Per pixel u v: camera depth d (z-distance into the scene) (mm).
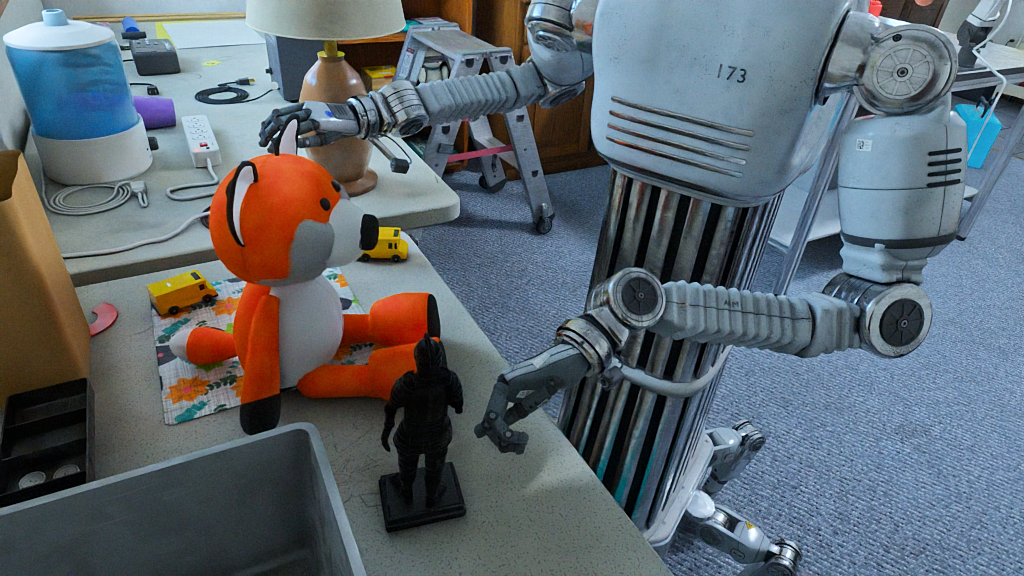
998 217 3130
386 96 960
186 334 777
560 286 2338
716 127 755
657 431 1043
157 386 765
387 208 1192
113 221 1082
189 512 518
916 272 720
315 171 673
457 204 1243
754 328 688
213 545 544
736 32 700
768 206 897
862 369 2053
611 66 802
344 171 1201
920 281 720
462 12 2707
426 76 2893
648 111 793
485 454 713
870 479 1669
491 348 869
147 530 507
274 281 657
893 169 673
